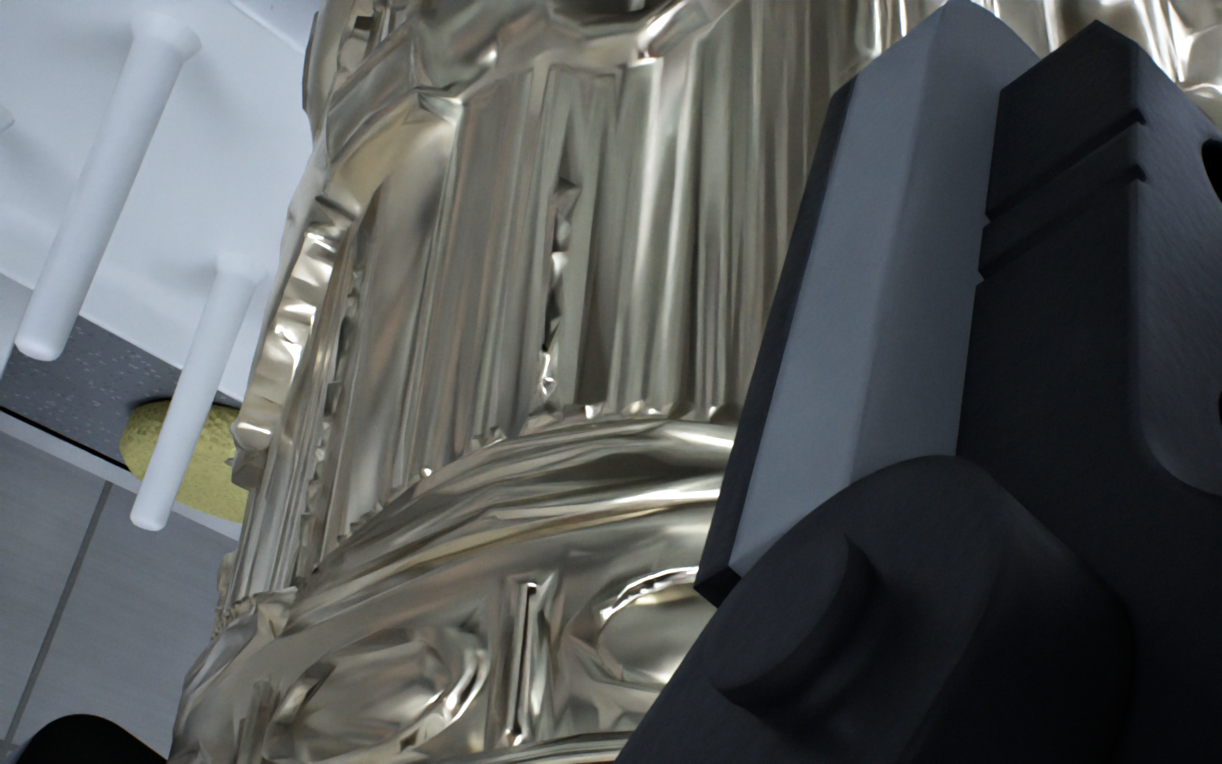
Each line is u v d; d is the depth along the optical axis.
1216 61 0.100
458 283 0.100
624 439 0.084
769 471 0.055
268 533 0.104
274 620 0.093
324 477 0.099
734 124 0.097
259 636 0.095
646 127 0.099
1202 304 0.057
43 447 0.596
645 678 0.075
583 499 0.083
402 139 0.112
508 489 0.085
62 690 0.593
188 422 0.397
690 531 0.079
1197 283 0.058
